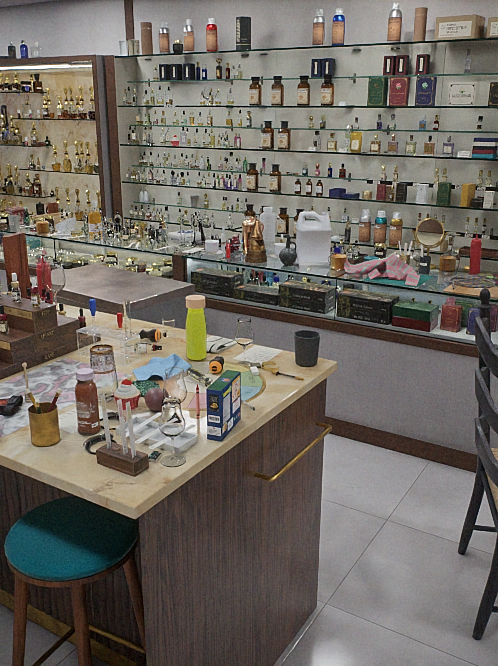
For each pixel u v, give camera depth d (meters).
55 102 5.988
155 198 5.686
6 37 6.110
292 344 3.585
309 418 2.007
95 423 1.585
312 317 3.480
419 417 3.303
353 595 2.399
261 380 1.918
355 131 4.604
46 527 1.682
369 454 3.387
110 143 5.443
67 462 1.467
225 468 1.622
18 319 2.020
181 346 2.194
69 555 1.579
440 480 3.152
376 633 2.224
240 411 1.669
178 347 2.184
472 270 3.420
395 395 3.341
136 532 1.692
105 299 2.991
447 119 4.264
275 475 1.752
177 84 5.266
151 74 5.371
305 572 2.192
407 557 2.605
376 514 2.882
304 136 4.814
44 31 5.851
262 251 3.642
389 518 2.854
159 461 1.473
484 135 4.173
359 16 4.388
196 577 1.591
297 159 4.891
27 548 1.603
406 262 3.450
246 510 1.755
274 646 2.073
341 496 3.016
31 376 1.937
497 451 2.445
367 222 4.500
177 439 1.564
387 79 4.212
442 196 4.183
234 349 2.169
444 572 2.521
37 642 2.179
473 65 4.099
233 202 5.282
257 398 1.799
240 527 1.742
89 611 2.073
